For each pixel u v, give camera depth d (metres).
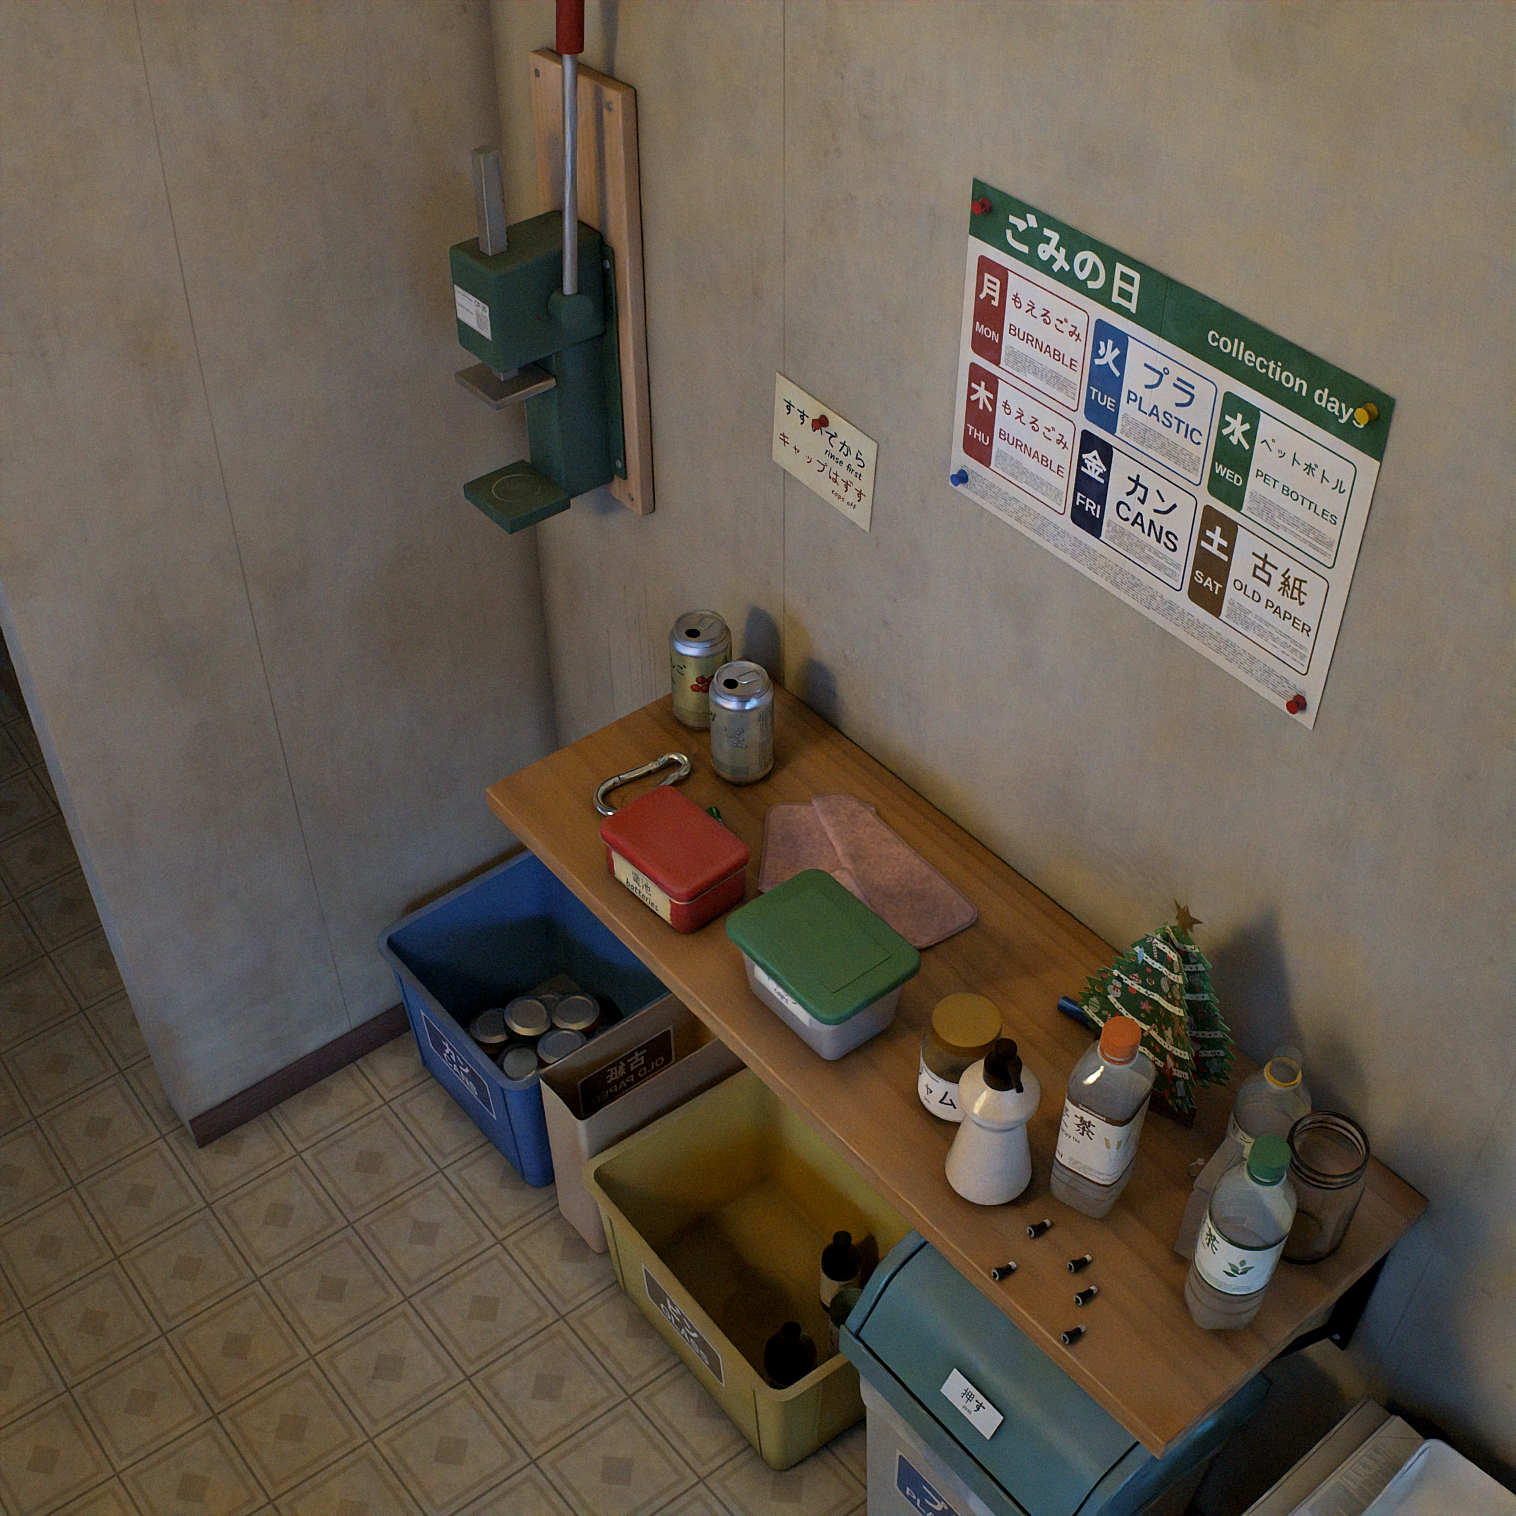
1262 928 1.546
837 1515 2.138
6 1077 2.637
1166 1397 1.375
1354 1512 1.540
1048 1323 1.429
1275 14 1.125
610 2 1.719
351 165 1.899
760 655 2.040
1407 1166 1.515
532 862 2.636
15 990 2.768
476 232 2.055
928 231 1.505
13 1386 2.243
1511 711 1.224
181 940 2.329
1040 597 1.601
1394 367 1.181
